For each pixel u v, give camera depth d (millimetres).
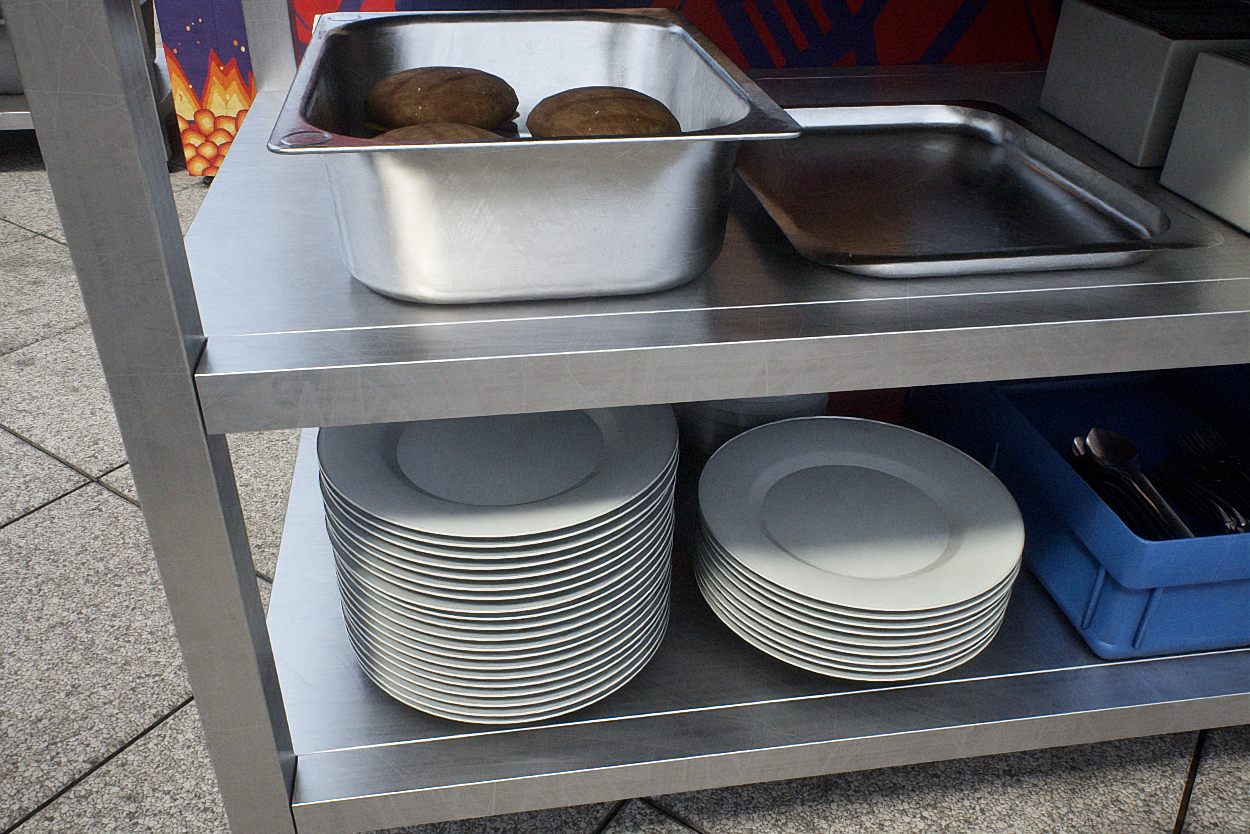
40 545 1174
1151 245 612
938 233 674
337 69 701
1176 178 744
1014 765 933
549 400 544
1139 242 616
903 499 843
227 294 582
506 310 571
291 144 493
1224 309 585
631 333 550
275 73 944
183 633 586
